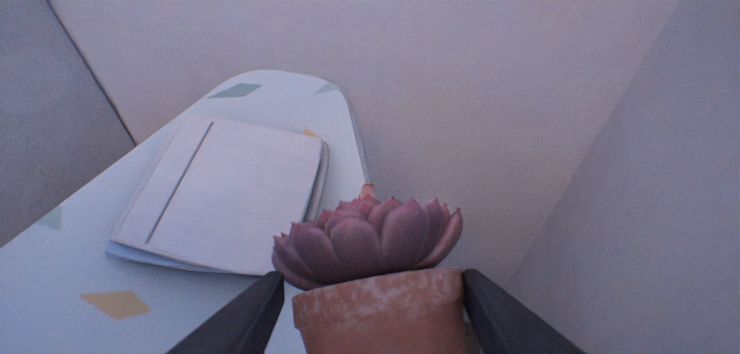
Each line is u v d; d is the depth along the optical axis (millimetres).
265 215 255
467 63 494
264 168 273
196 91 617
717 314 279
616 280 423
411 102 555
